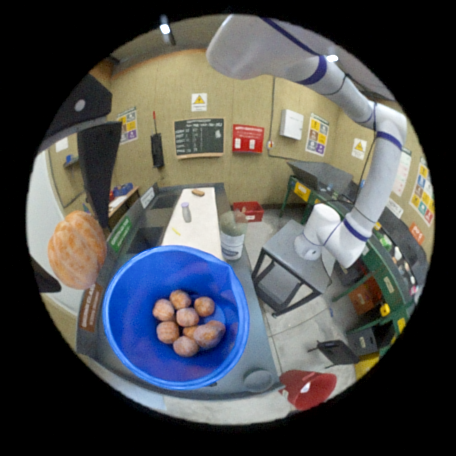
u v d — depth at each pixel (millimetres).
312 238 524
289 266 550
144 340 124
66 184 415
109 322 78
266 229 2012
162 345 159
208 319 303
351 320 603
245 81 985
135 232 608
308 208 1449
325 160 1957
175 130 1339
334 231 409
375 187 199
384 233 616
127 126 1048
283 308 819
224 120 1379
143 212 780
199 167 1794
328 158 1927
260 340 249
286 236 730
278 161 1914
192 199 952
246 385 110
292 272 547
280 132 1559
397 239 399
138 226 654
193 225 692
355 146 1175
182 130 1364
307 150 1801
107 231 1283
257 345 235
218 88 1039
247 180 2075
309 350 516
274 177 2107
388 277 285
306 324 782
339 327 609
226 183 2051
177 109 1147
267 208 2519
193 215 773
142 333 139
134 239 573
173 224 690
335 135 1557
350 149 1322
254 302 364
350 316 654
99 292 242
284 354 564
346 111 150
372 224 242
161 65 521
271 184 2193
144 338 130
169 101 1029
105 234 1227
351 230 318
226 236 327
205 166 1802
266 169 1988
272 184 2196
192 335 215
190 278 296
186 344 165
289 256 601
